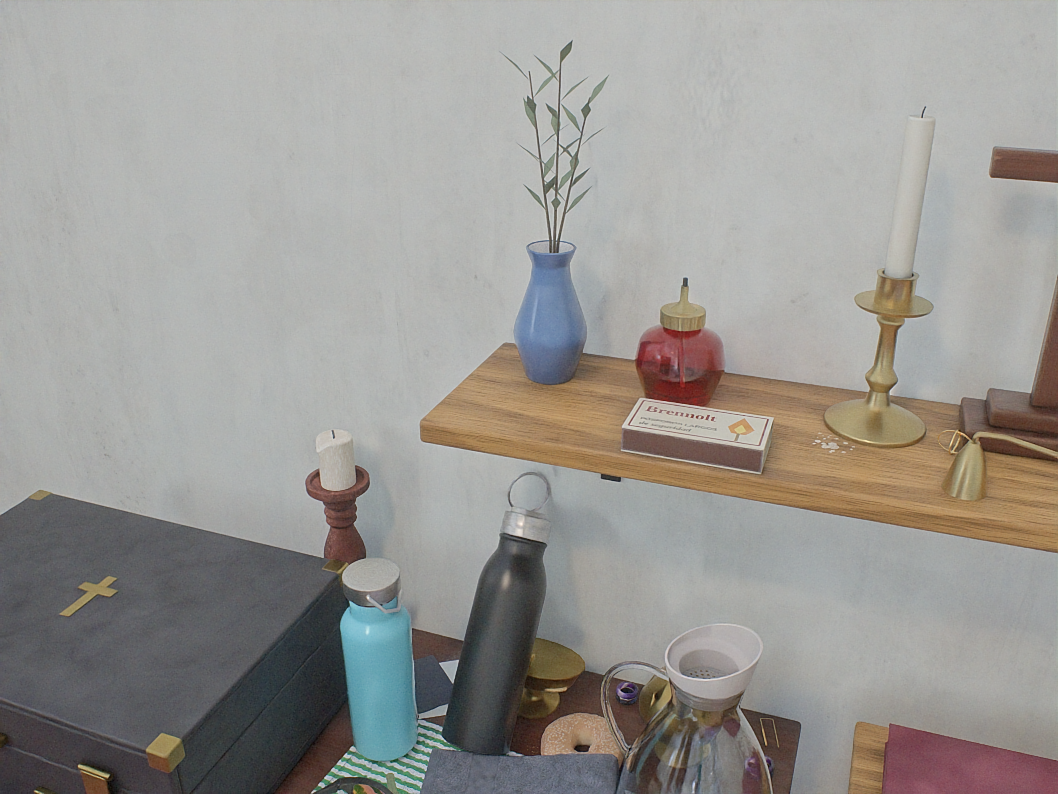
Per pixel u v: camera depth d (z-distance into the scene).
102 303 1.185
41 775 0.869
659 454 0.769
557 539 1.079
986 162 0.776
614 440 0.796
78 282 1.186
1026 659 0.935
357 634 0.924
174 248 1.110
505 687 0.975
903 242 0.743
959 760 0.884
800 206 0.843
